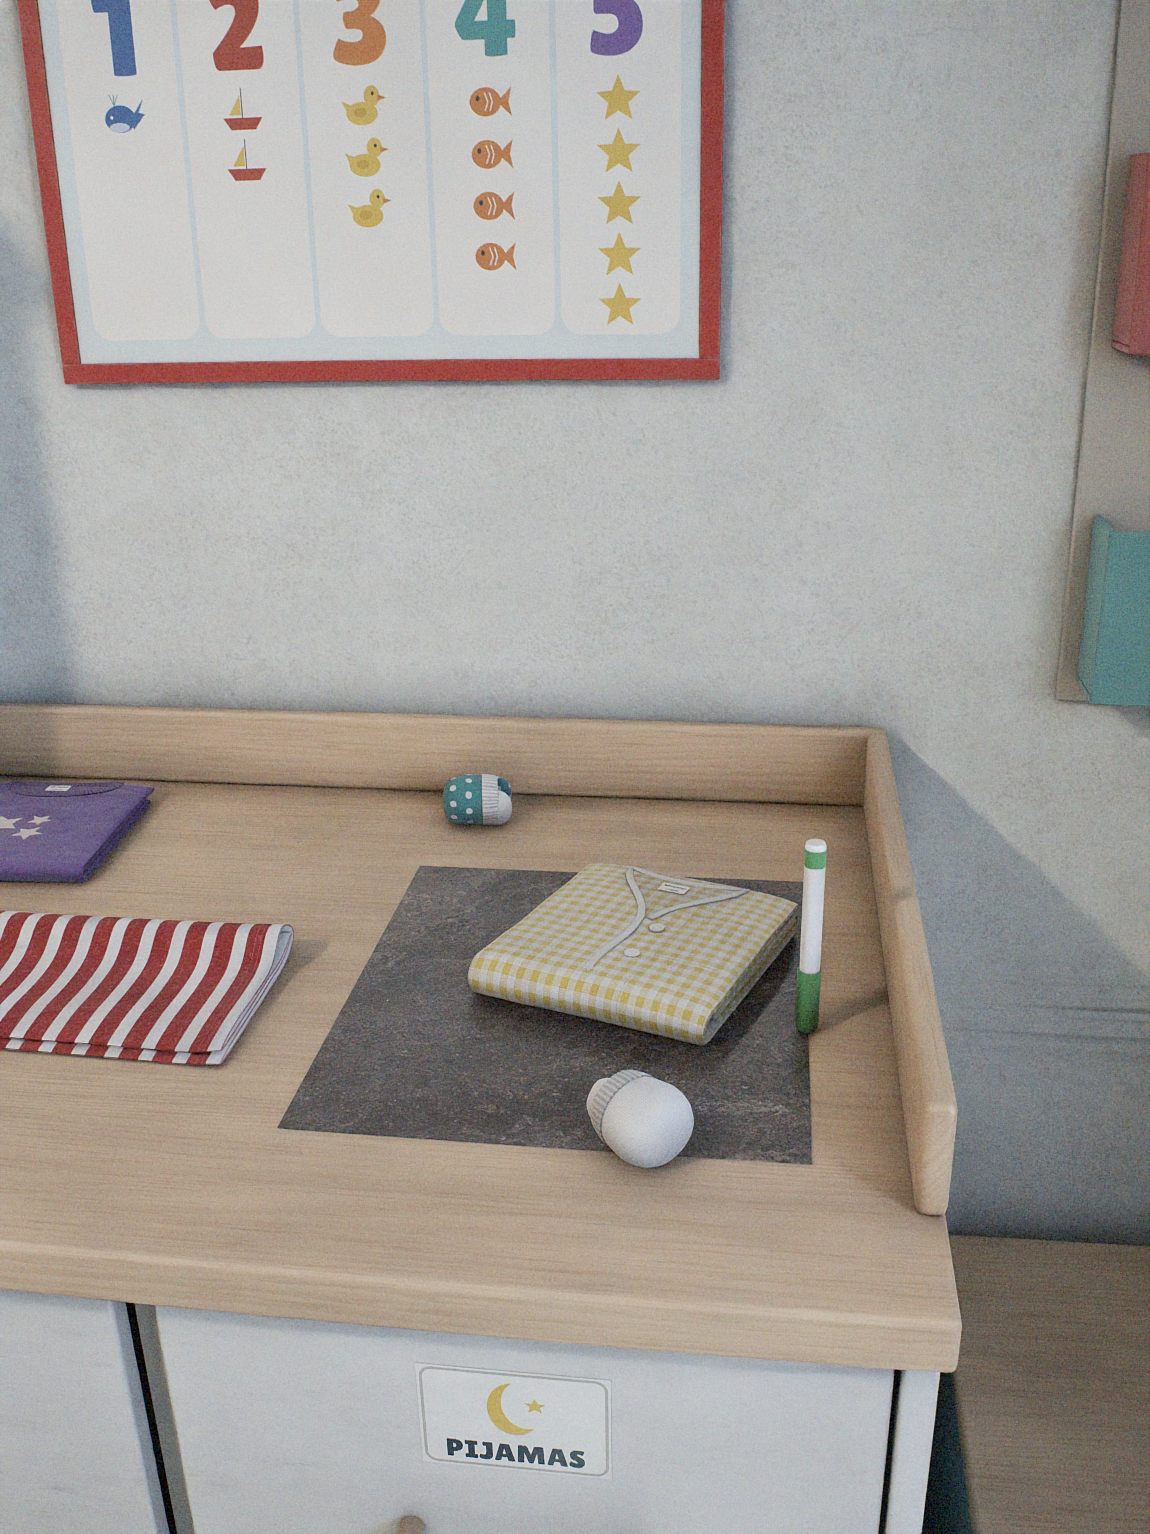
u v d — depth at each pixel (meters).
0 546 1.370
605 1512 0.811
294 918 1.127
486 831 1.279
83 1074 0.924
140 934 1.052
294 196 1.207
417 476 1.292
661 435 1.250
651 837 1.260
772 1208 0.790
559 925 1.038
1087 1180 1.465
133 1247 0.767
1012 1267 1.407
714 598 1.296
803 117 1.142
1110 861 1.336
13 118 1.223
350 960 1.062
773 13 1.117
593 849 1.239
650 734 1.314
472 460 1.280
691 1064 0.924
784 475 1.248
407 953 1.069
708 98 1.135
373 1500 0.833
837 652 1.299
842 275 1.182
